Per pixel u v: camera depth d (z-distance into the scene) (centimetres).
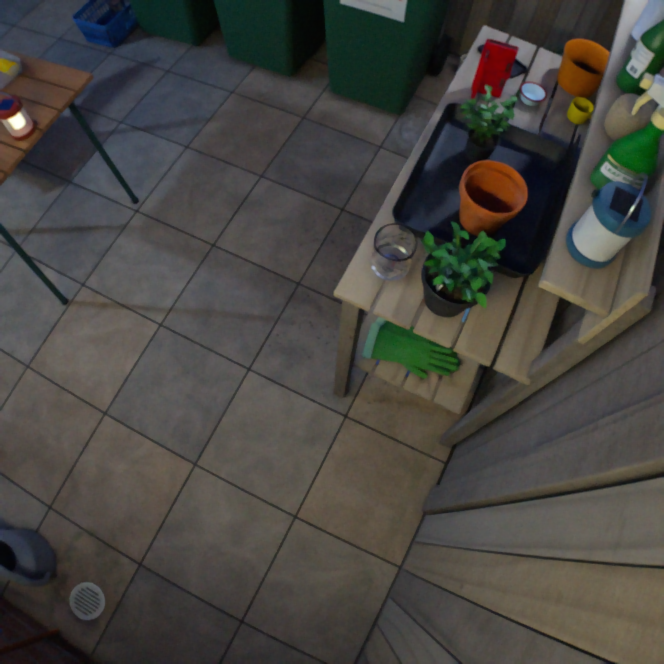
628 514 53.4
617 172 75.8
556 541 68.1
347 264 211.7
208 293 204.7
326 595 166.3
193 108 240.4
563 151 124.8
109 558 166.8
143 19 247.0
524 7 217.6
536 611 62.8
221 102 242.3
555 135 132.1
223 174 226.0
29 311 198.7
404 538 174.2
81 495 174.0
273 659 157.7
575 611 53.6
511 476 98.2
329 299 205.8
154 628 159.2
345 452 184.4
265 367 194.6
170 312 201.1
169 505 174.7
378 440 186.4
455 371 165.6
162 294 203.8
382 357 164.5
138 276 206.3
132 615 160.3
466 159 126.6
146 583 164.5
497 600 77.4
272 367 194.7
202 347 196.4
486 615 78.3
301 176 227.0
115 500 174.2
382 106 237.3
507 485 97.9
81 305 200.7
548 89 138.8
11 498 171.8
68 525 169.9
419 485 181.1
